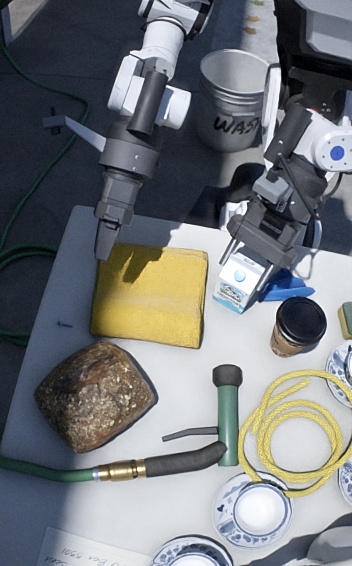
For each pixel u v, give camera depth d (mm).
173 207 1884
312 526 700
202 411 785
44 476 691
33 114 2092
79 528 680
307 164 676
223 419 748
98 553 661
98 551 663
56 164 1953
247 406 793
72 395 696
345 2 584
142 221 950
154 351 828
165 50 749
